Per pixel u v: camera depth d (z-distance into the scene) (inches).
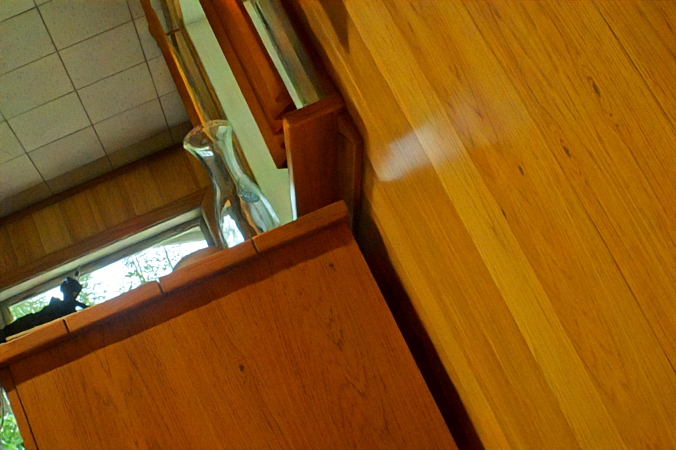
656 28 21.44
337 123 56.94
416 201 49.37
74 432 56.79
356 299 59.72
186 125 179.34
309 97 88.59
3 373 58.12
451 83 36.89
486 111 34.53
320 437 56.75
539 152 31.38
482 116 35.14
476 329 48.21
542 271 35.67
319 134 57.20
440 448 56.48
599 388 34.62
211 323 59.20
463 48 34.09
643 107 23.59
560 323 36.02
